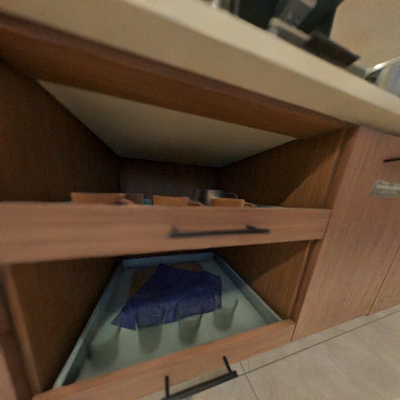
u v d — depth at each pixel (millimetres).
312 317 371
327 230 298
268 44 150
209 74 177
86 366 290
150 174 690
